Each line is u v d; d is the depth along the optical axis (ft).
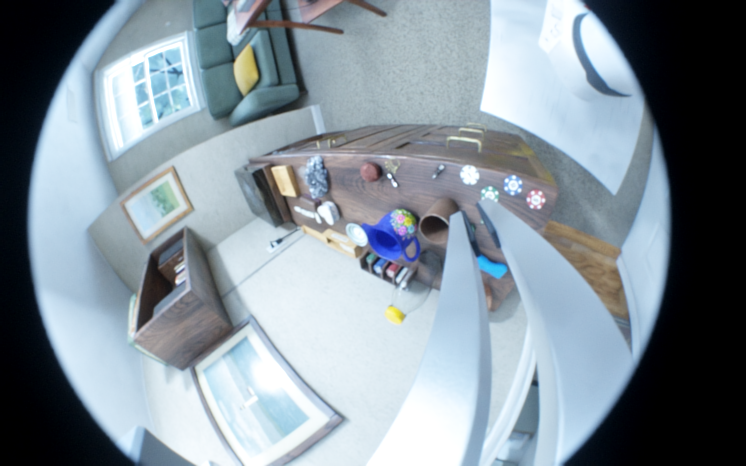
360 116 4.127
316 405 1.058
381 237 1.634
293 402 1.101
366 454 0.644
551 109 0.483
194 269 1.921
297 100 5.127
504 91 0.661
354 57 3.152
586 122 0.309
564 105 0.392
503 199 0.933
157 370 1.071
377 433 0.812
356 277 2.342
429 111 3.007
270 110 4.932
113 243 1.566
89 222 1.051
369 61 3.036
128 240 1.895
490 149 1.268
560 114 0.448
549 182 0.667
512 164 0.995
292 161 2.400
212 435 0.606
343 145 2.153
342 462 0.587
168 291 2.293
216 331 1.640
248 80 3.471
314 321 1.895
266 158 2.921
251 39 2.917
